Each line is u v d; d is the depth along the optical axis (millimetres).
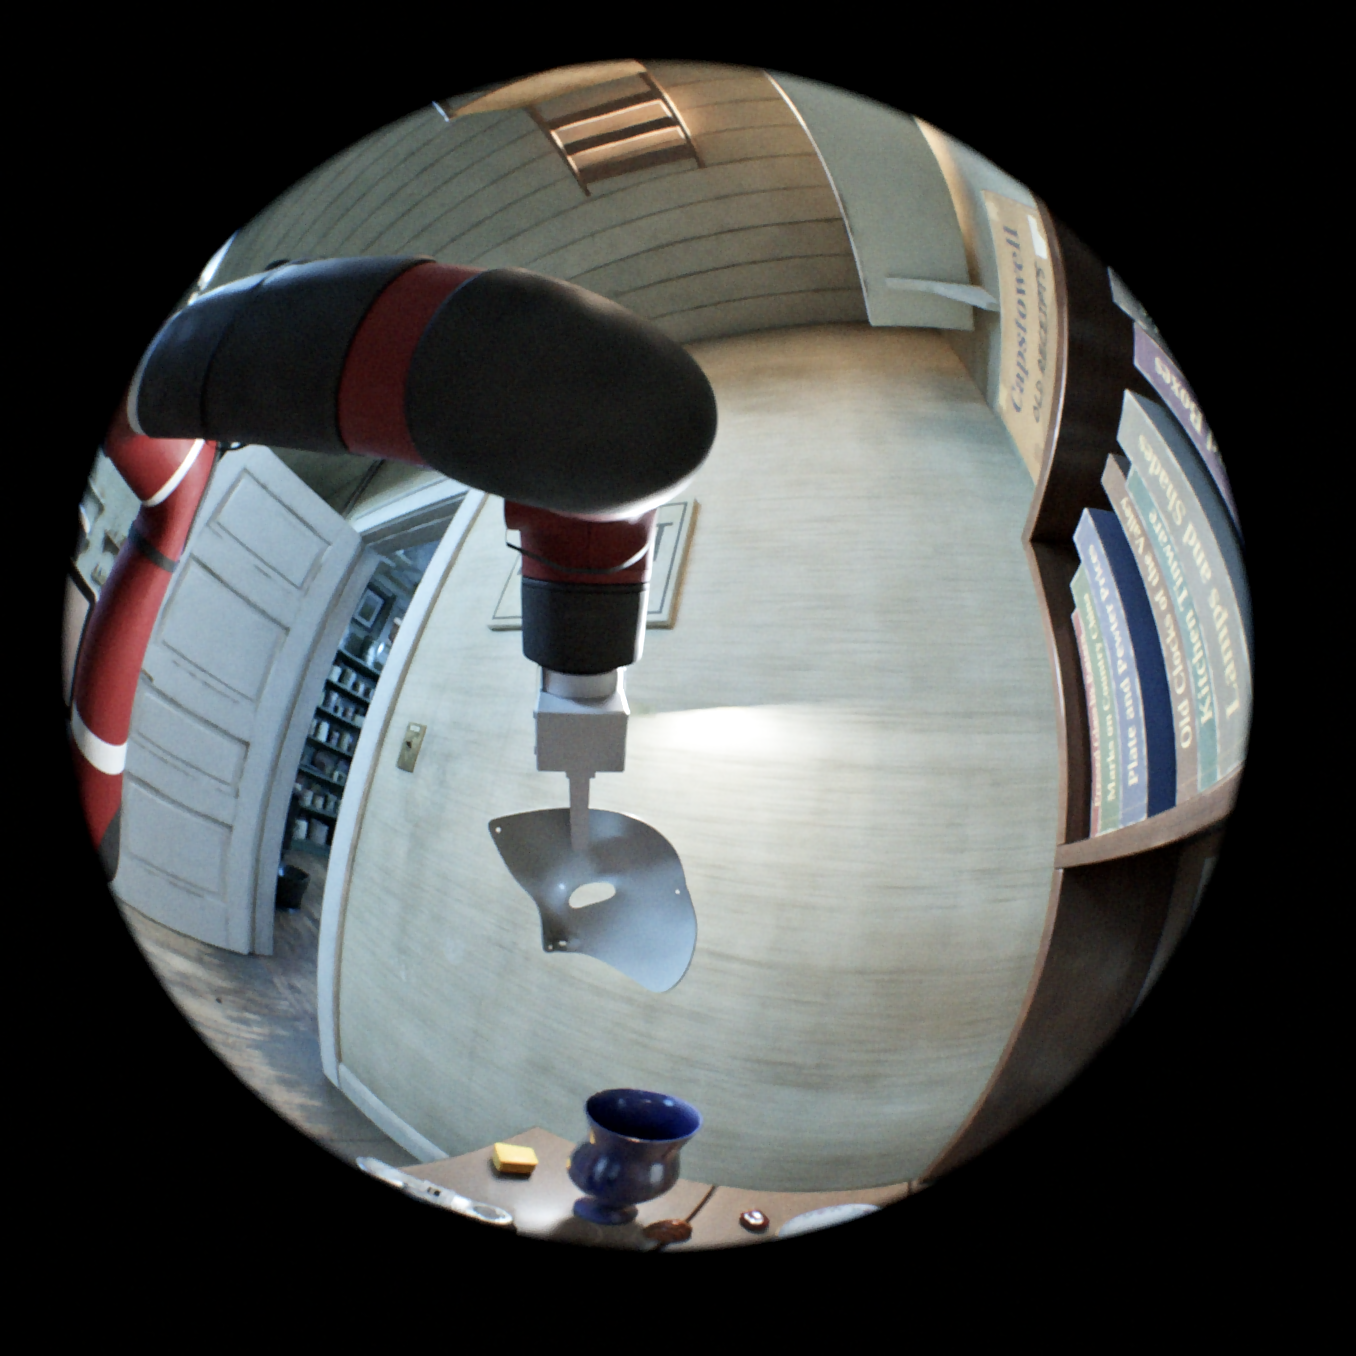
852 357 991
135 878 416
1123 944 129
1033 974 184
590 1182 116
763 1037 431
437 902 709
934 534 674
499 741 825
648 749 705
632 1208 112
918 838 491
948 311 596
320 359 85
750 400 1032
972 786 487
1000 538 616
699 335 1304
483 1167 139
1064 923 185
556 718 264
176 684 851
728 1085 402
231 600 1097
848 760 580
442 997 605
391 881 771
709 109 416
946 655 582
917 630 618
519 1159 159
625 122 497
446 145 472
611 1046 486
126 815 491
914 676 591
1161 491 98
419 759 891
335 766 3473
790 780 600
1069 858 202
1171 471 81
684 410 132
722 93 327
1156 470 97
